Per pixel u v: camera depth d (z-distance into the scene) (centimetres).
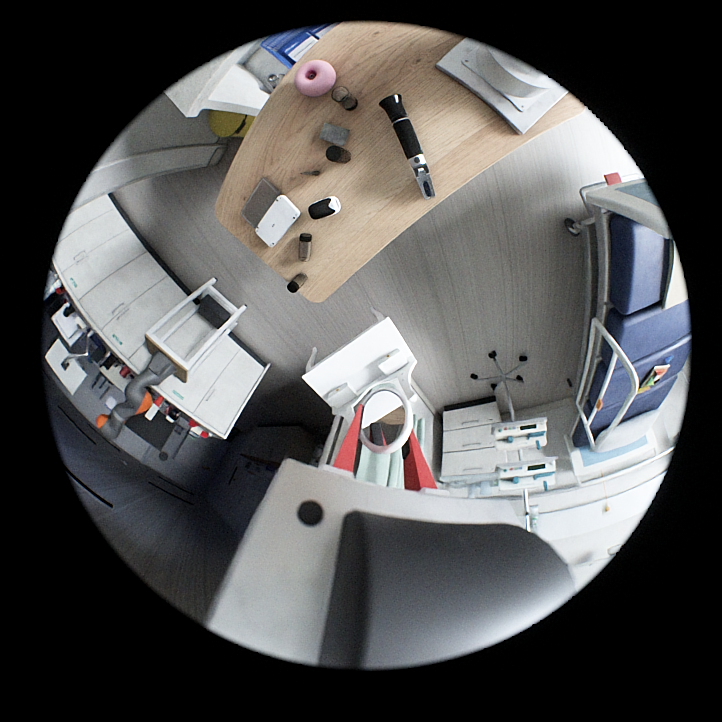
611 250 40.7
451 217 98.1
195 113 19.7
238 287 166.5
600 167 46.2
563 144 49.4
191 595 60.0
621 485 78.7
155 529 125.0
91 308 89.1
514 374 168.2
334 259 44.8
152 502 190.4
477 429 177.2
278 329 194.5
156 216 121.3
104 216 92.6
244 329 207.2
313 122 24.8
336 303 158.3
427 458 180.9
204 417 161.6
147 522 125.8
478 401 202.8
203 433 192.0
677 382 68.4
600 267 51.2
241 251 139.5
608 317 55.9
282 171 32.1
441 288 130.5
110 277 106.1
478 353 161.5
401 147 26.4
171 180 97.5
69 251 62.3
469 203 90.1
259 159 30.4
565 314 115.0
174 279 168.0
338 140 26.3
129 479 199.2
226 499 396.3
